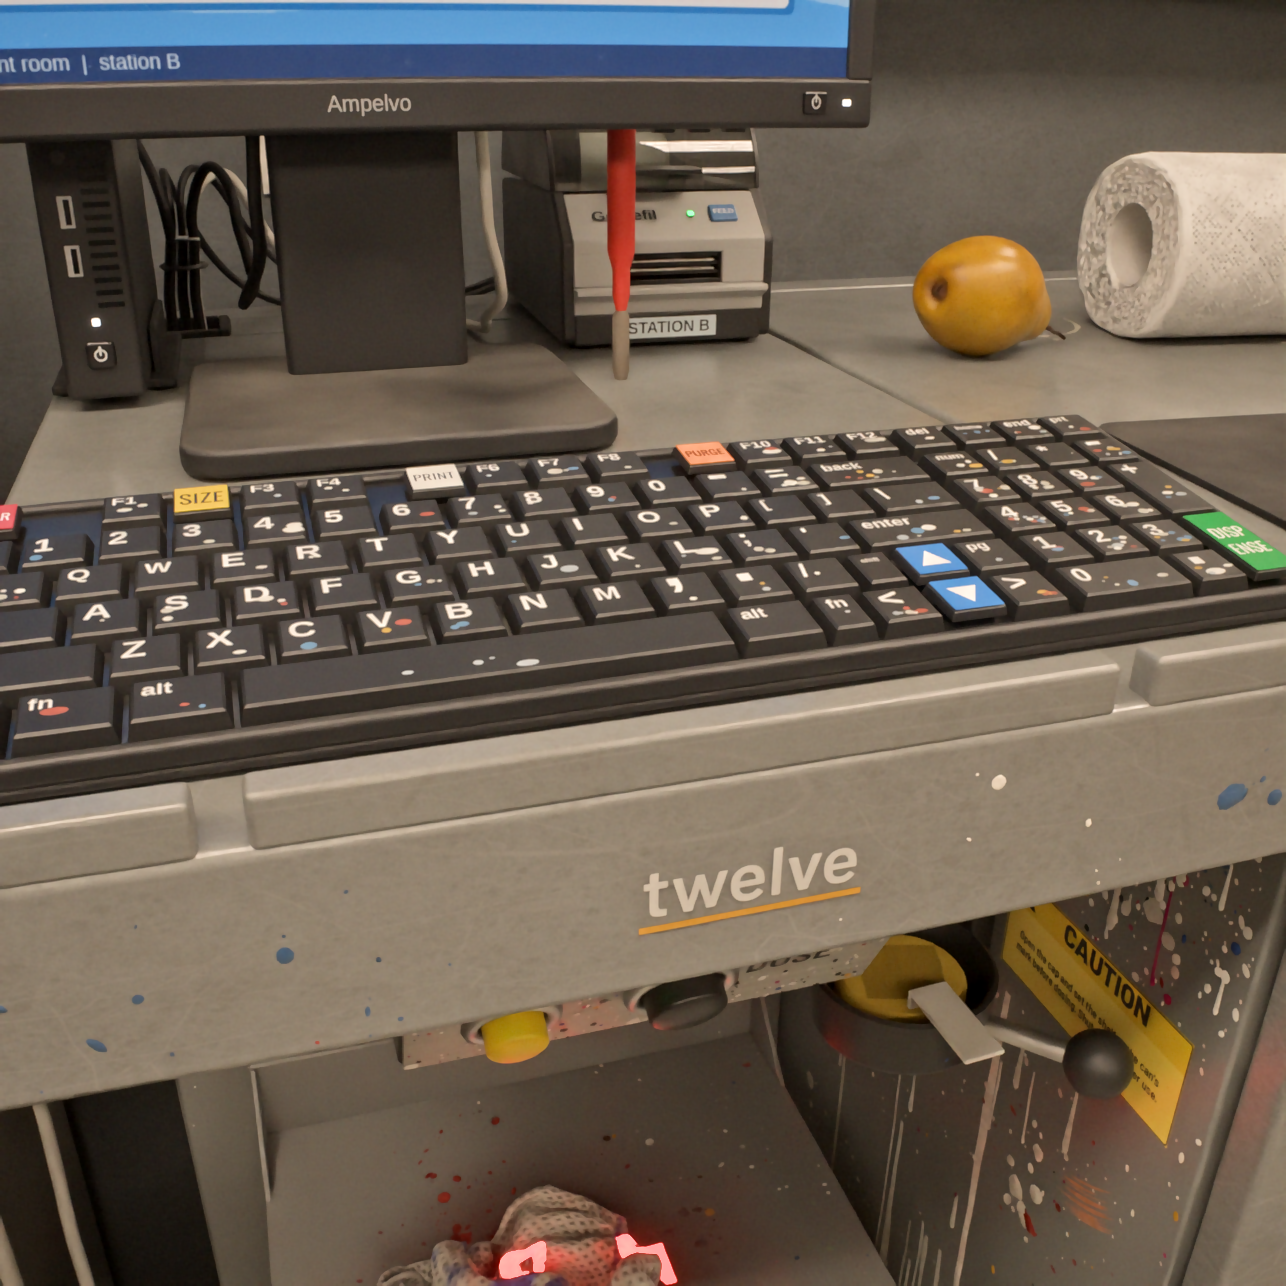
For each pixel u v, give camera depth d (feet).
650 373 2.042
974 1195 1.984
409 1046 1.227
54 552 1.073
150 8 1.504
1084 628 1.084
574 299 2.132
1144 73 3.251
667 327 2.201
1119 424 1.750
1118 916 1.544
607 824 0.901
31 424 2.808
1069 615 1.083
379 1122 2.346
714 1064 2.490
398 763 0.848
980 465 1.315
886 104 3.085
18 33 1.475
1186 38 3.245
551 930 0.926
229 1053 0.887
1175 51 3.251
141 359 1.804
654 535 1.153
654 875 0.931
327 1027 0.902
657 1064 2.490
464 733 0.945
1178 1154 1.480
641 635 1.006
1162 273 2.191
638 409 1.837
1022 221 3.325
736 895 0.963
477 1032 1.213
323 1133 2.320
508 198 2.526
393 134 1.743
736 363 2.112
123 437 1.700
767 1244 2.106
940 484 1.303
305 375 1.842
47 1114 1.576
